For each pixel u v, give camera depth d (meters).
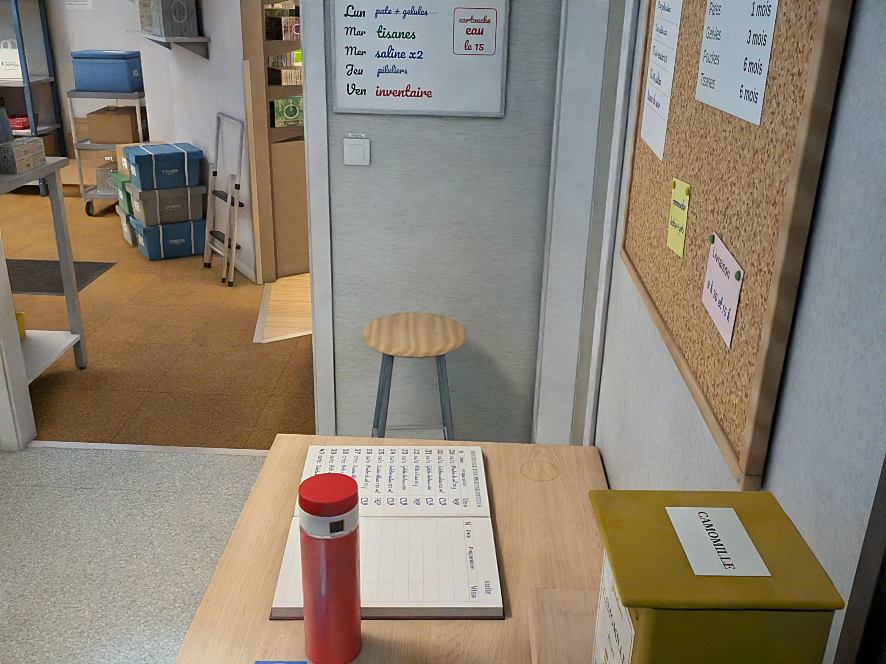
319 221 2.713
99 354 3.888
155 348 3.965
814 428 0.570
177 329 4.185
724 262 0.734
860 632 0.465
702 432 0.837
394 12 2.470
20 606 2.330
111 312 4.375
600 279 1.450
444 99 2.556
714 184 0.778
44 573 2.460
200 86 5.022
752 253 0.666
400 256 2.758
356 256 2.765
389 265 2.772
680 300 0.887
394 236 2.734
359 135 2.617
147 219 5.081
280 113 4.627
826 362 0.555
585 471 1.381
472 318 2.829
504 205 2.681
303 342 4.070
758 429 0.640
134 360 3.836
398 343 2.515
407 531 1.193
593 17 2.236
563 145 2.364
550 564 1.157
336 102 2.573
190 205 5.195
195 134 5.277
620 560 0.416
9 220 5.956
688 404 0.894
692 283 0.842
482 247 2.736
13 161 3.120
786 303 0.602
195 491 2.870
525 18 2.471
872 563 0.454
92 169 6.531
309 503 0.896
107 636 2.232
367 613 1.050
